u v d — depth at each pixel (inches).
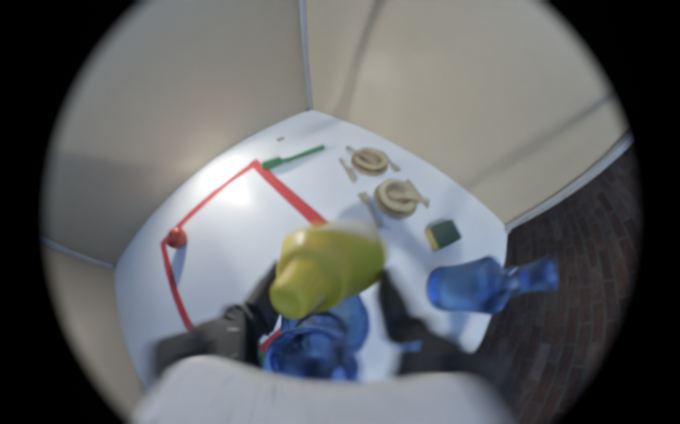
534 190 8.75
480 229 14.02
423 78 11.00
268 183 15.97
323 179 16.44
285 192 15.35
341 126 23.12
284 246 3.85
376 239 4.02
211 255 11.36
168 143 10.83
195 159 15.92
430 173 18.14
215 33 5.41
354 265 3.12
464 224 14.28
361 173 16.74
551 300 10.30
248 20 6.40
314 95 23.62
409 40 8.10
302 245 2.67
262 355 7.41
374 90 16.23
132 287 7.09
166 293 8.43
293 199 14.93
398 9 5.32
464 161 14.81
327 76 18.44
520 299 19.53
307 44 14.33
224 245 12.01
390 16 6.45
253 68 13.09
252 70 13.25
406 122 17.10
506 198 12.59
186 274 9.98
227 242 12.19
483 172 13.55
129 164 6.87
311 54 15.92
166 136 10.04
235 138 19.67
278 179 16.29
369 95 17.36
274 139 20.80
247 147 19.92
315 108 26.41
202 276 10.21
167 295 8.36
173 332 6.60
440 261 12.13
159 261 9.94
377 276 3.65
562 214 15.04
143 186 10.05
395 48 9.75
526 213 10.78
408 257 12.34
